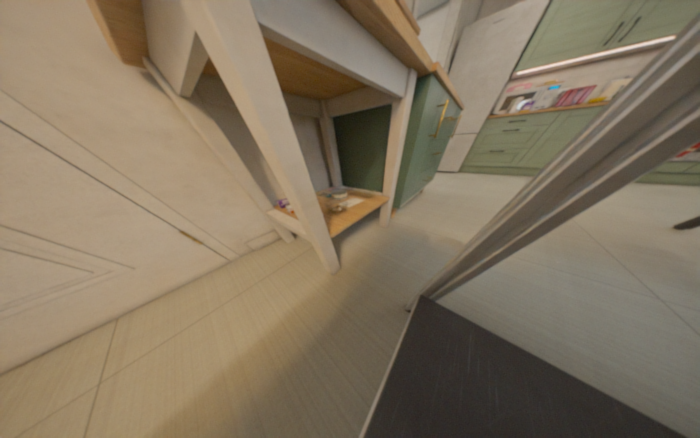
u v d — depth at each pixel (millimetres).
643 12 1032
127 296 447
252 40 139
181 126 384
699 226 669
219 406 285
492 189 1402
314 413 272
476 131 1720
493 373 191
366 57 254
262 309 455
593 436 148
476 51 1371
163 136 369
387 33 242
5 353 334
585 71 1403
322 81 407
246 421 268
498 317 402
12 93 239
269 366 334
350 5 190
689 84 53
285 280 551
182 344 381
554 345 343
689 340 340
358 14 204
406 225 872
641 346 334
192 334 401
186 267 532
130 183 362
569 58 1282
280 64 314
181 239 486
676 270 508
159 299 504
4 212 272
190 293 519
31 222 294
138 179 369
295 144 216
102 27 215
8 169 259
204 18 120
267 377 318
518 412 163
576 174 82
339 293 491
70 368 348
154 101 339
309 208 298
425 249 670
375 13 204
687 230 702
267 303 472
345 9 196
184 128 389
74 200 317
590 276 503
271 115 177
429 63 362
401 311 429
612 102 73
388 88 336
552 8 1195
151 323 433
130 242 404
